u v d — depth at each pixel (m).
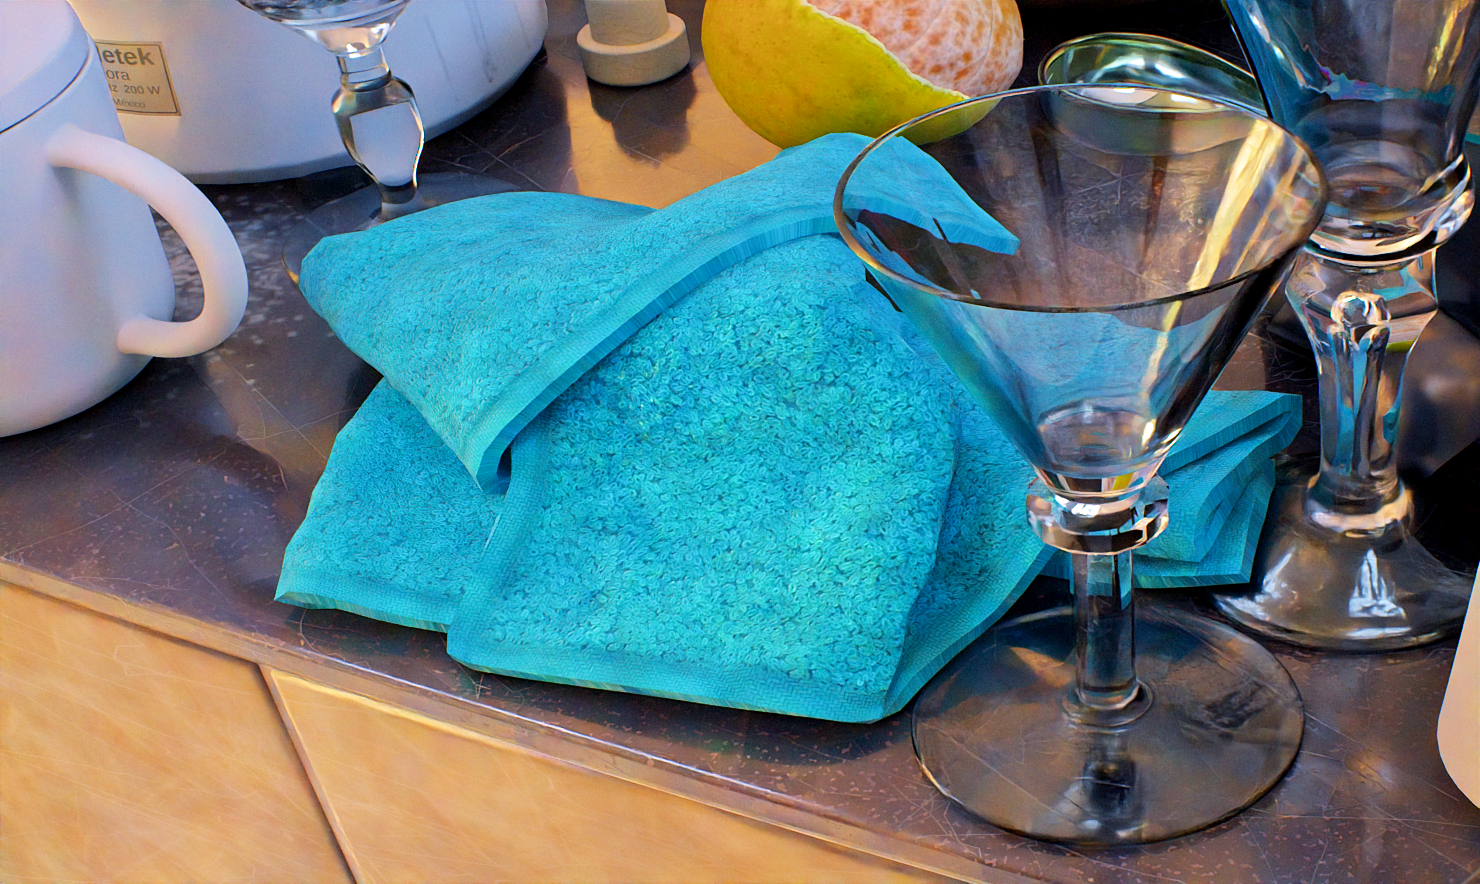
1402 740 0.408
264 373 0.541
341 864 0.525
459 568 0.463
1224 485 0.439
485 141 0.619
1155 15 0.639
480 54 0.605
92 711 0.532
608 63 0.629
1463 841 0.387
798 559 0.436
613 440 0.455
